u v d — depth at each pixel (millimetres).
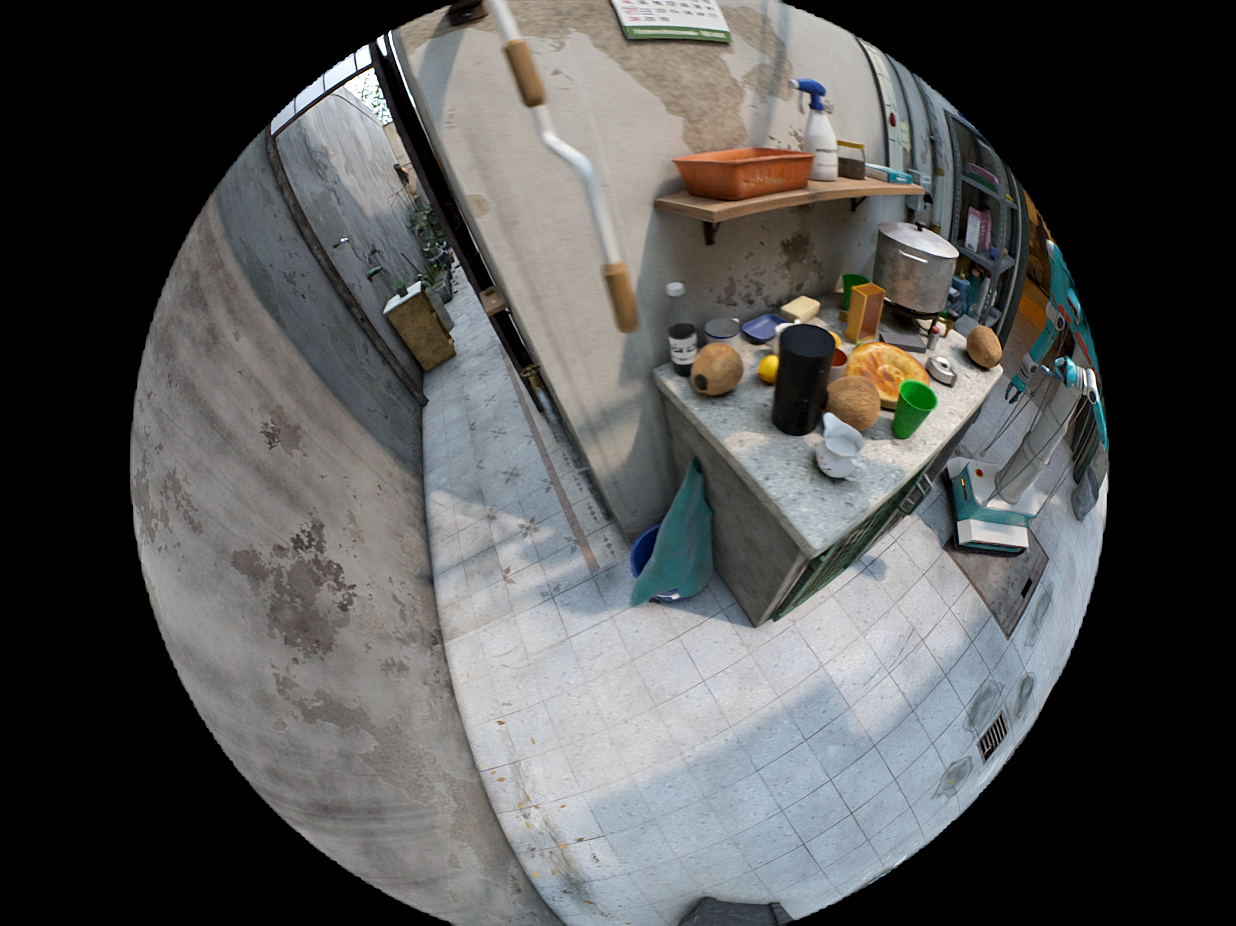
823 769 800
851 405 557
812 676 1025
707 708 1059
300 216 1274
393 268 3332
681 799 867
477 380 2694
